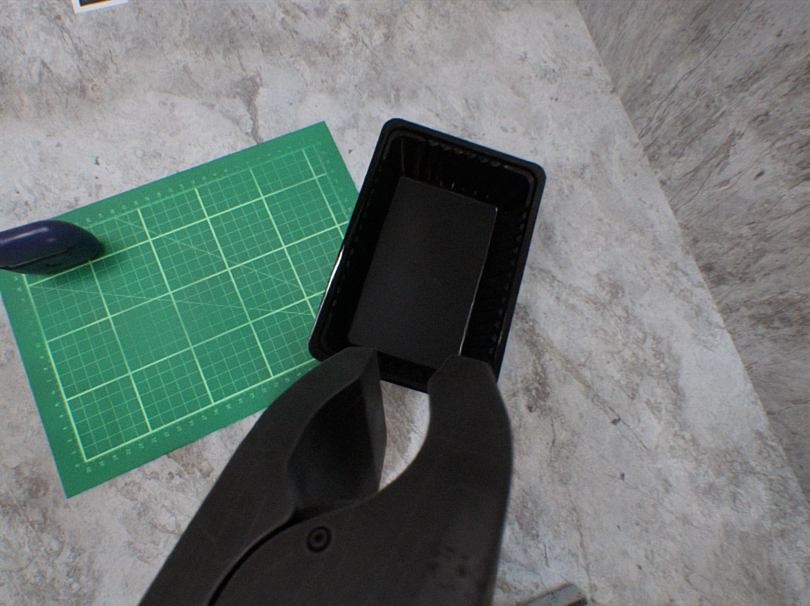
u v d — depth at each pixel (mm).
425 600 69
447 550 76
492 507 83
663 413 319
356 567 74
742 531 307
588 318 328
